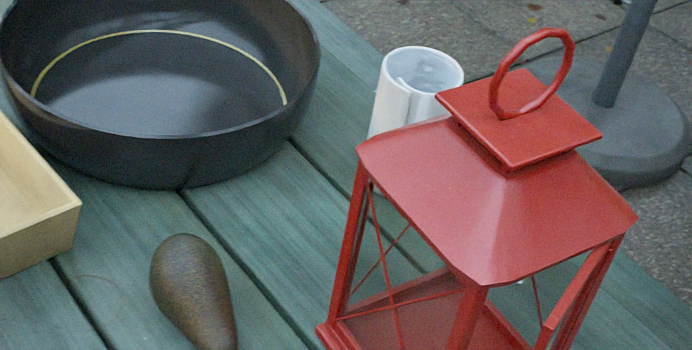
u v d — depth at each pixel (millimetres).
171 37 1095
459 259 584
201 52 1081
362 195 678
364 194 678
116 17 1082
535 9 2795
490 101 583
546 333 570
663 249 2061
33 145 928
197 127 977
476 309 598
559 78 609
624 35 2191
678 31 2818
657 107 2362
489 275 577
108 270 818
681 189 2233
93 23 1068
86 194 886
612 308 868
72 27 1050
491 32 2672
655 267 2014
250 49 1089
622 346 834
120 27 1086
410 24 2633
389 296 681
